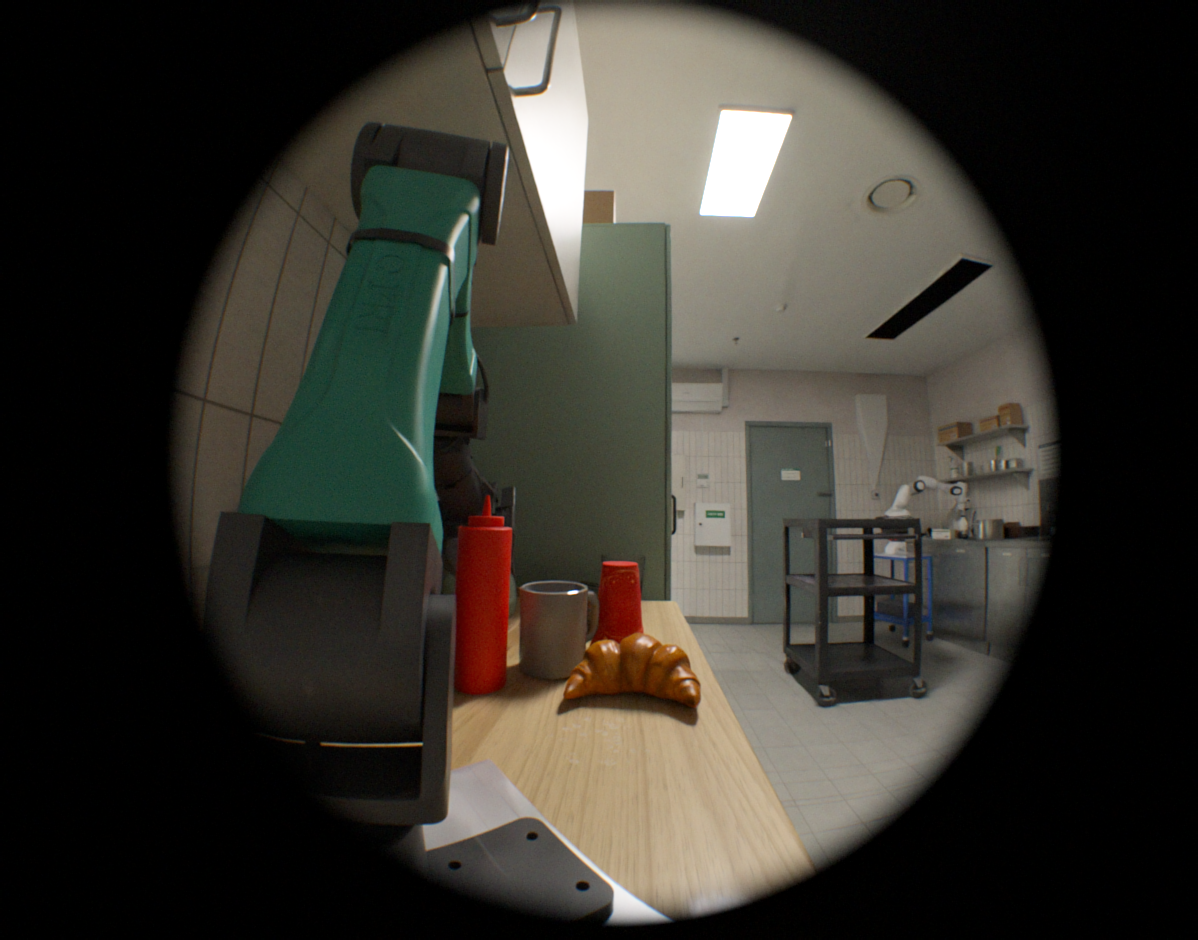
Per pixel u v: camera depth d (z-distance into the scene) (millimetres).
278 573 108
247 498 110
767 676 2571
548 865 146
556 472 951
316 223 483
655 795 228
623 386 973
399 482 128
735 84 1327
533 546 929
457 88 344
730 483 4147
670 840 188
